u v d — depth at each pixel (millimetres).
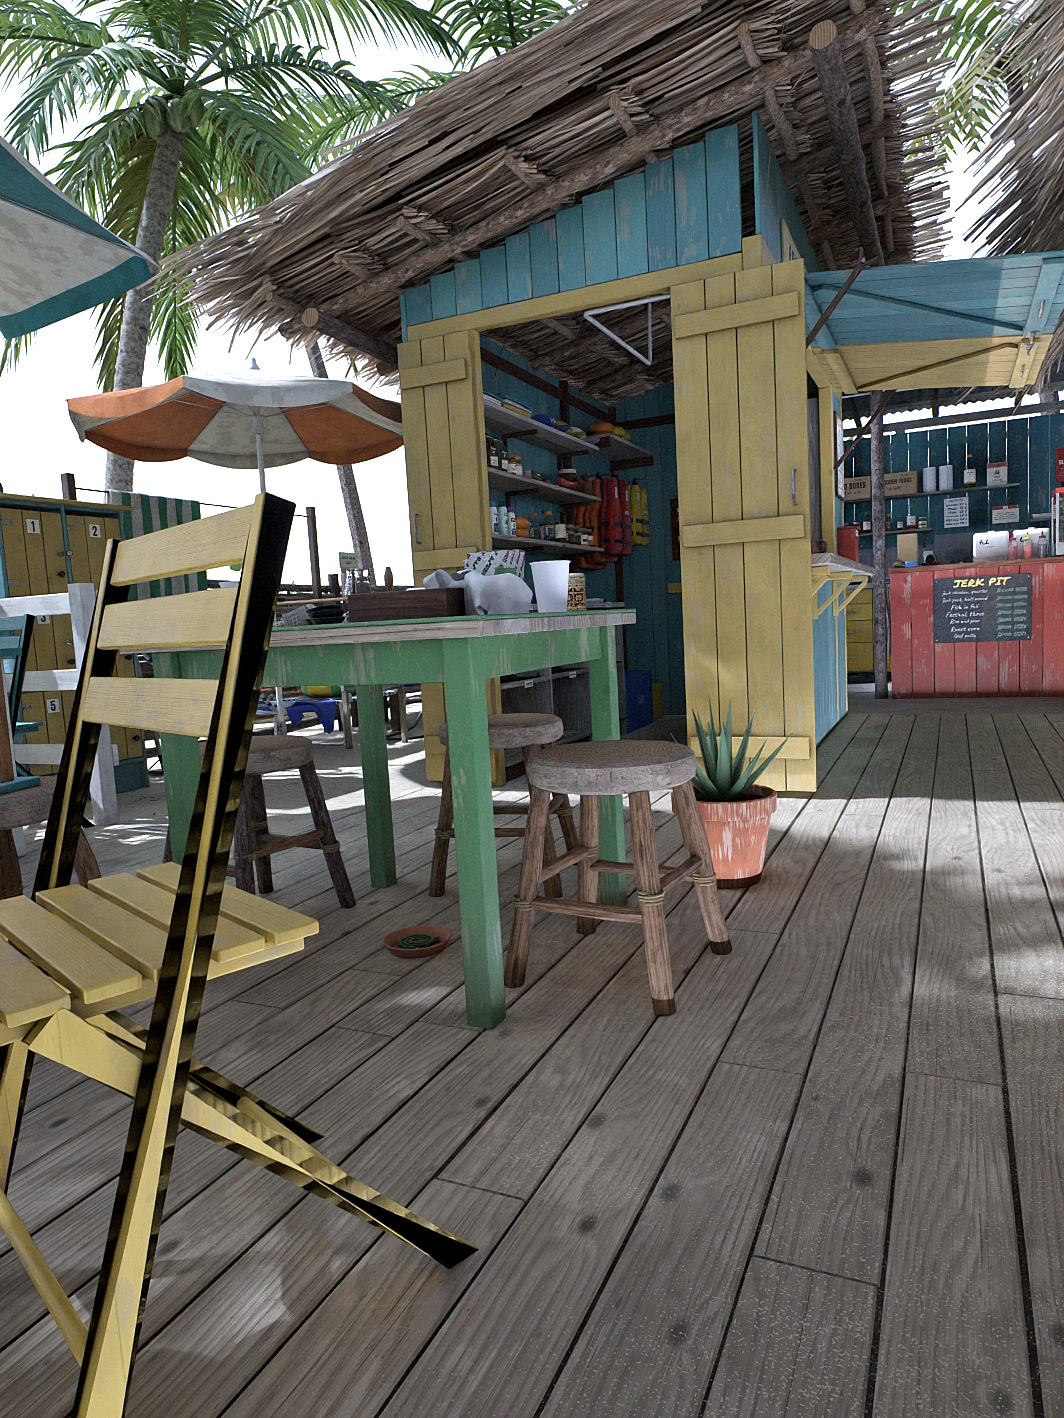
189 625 907
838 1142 1238
